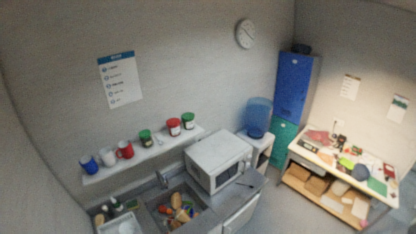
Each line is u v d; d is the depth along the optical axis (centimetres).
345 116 157.5
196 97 118.8
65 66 57.0
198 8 89.8
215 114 139.5
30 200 35.5
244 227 159.5
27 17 34.0
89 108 72.9
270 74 174.4
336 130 172.9
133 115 92.2
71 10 47.8
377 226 106.2
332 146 158.9
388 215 109.8
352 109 147.2
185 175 134.2
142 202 108.6
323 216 150.7
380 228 101.4
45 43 45.8
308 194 170.1
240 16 113.6
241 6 109.9
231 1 102.2
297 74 160.8
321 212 156.5
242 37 121.0
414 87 73.1
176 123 98.1
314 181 181.1
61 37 50.2
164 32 83.9
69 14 48.0
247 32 122.2
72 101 65.3
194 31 95.6
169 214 116.2
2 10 22.3
